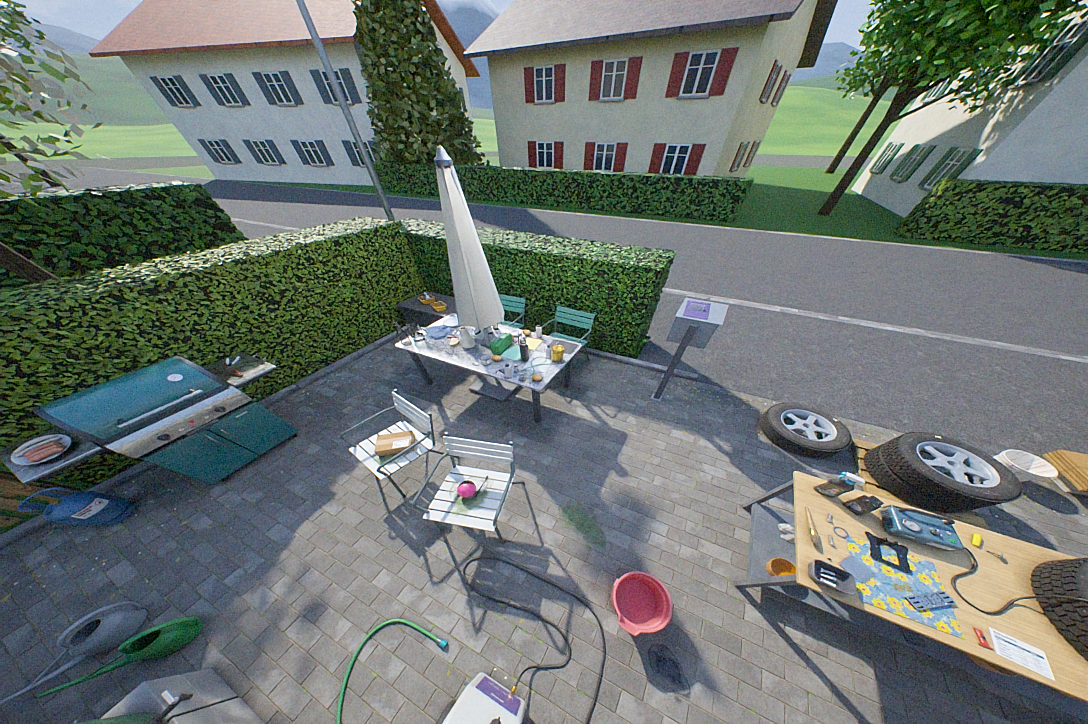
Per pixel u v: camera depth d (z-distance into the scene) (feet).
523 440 9.038
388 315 13.089
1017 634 3.921
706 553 6.626
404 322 14.057
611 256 9.900
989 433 9.268
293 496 7.649
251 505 7.465
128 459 8.071
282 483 7.929
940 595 4.209
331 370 11.556
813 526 4.915
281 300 9.533
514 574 6.309
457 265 6.758
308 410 10.000
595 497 7.637
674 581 6.215
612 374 11.494
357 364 11.969
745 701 4.908
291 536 6.894
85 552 6.630
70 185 7.317
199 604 5.904
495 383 10.838
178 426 6.516
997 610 4.106
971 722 4.736
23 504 6.125
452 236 6.281
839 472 8.204
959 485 6.502
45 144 6.491
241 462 7.946
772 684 5.059
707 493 7.731
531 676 5.130
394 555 6.589
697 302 8.385
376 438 7.512
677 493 7.735
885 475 7.525
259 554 6.612
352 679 5.100
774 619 5.732
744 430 9.351
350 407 10.106
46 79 6.094
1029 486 7.887
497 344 8.520
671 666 5.225
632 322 10.801
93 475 7.682
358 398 10.447
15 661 5.271
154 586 6.137
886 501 5.327
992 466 6.906
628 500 7.575
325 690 4.999
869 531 4.928
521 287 11.712
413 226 12.956
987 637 3.897
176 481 7.973
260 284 8.934
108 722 3.637
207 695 4.654
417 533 6.949
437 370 11.674
